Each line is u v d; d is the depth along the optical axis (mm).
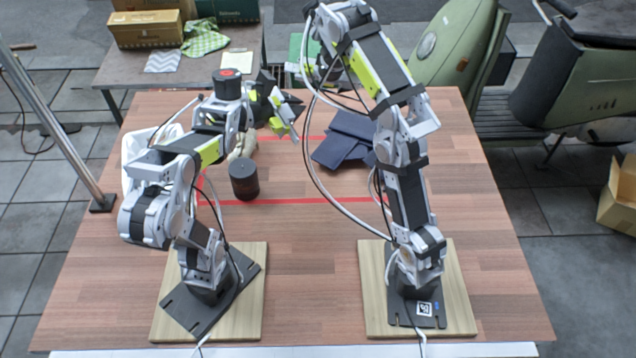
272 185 1171
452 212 1106
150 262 1014
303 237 1058
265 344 884
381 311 913
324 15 748
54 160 2295
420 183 804
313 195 1147
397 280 926
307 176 1192
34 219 2031
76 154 988
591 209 2049
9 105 2599
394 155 741
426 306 909
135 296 957
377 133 749
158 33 1634
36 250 1917
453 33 1635
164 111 1383
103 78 1546
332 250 1033
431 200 1133
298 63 938
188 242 741
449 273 972
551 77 1830
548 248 1905
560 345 1622
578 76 1724
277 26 3197
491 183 1171
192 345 884
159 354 875
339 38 727
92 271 999
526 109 1999
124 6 1687
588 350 1609
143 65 1598
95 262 1015
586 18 1715
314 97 803
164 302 919
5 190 2152
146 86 1531
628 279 1802
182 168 626
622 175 2005
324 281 978
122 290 967
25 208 2076
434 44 1715
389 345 884
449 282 957
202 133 797
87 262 1015
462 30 1603
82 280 984
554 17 1827
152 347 882
